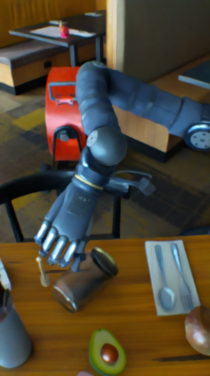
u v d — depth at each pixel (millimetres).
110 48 2039
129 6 1826
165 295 662
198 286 683
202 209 1890
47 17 3623
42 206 1945
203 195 1991
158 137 2158
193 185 2072
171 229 1769
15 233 1111
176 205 1924
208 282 690
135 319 627
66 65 3672
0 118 2917
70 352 576
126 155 2369
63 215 503
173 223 1805
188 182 2098
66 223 500
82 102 607
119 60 2041
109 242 792
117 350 538
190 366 548
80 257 519
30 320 629
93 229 1784
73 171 1027
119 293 677
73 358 567
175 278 697
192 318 552
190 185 2073
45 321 627
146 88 733
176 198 1975
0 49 3345
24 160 2349
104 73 720
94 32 2609
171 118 751
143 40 2087
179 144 2347
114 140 497
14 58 3064
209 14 2651
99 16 3216
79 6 3911
